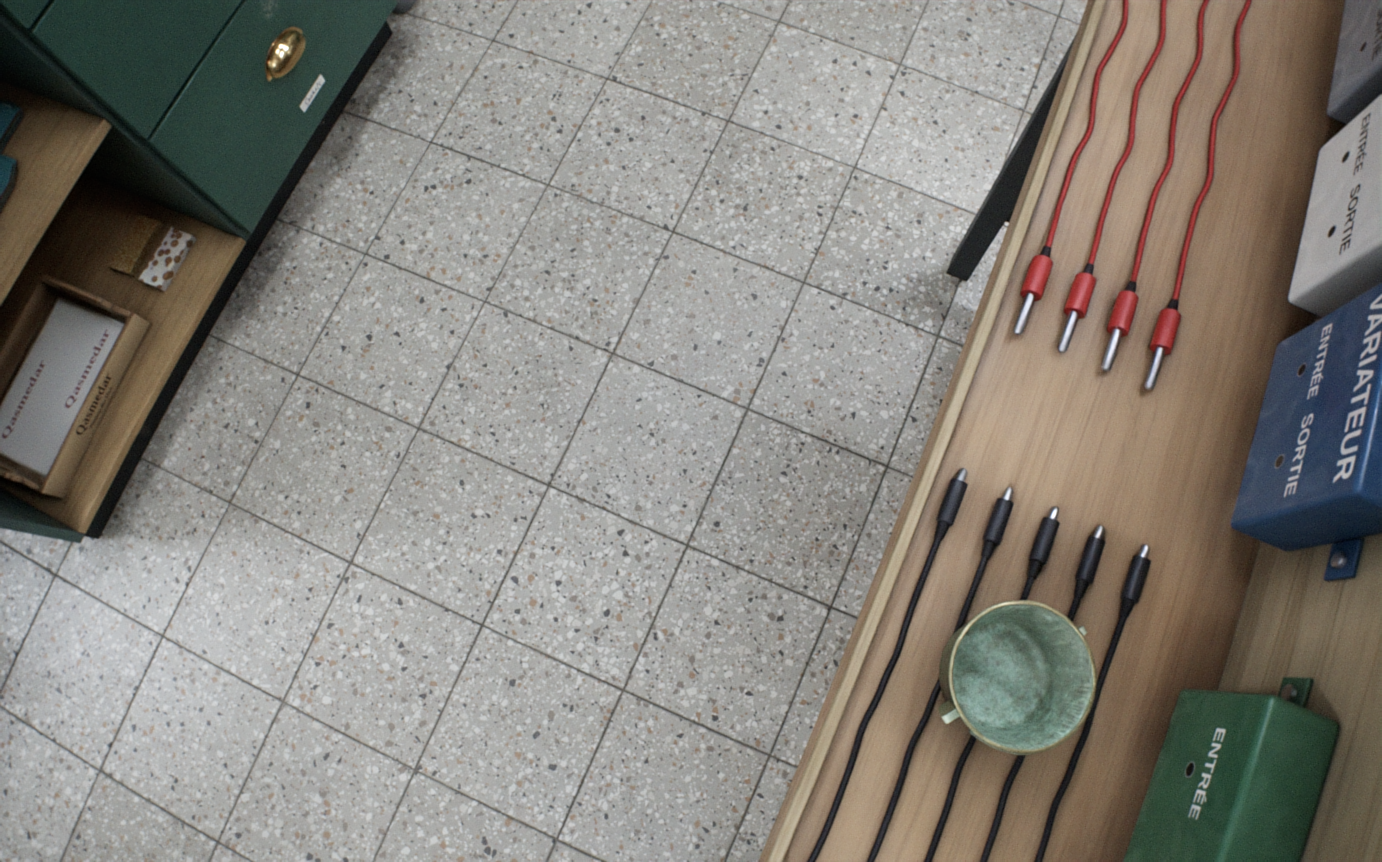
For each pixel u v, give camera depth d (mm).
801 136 1551
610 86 1582
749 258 1497
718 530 1392
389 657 1353
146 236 1385
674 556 1383
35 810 1300
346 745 1323
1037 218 570
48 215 1023
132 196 1420
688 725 1324
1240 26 602
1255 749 374
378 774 1313
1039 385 544
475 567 1384
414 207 1531
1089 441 535
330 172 1553
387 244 1516
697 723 1326
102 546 1400
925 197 1520
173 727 1332
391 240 1517
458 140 1561
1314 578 446
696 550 1385
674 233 1512
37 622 1372
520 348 1466
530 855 1283
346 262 1510
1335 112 541
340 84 1441
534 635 1358
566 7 1626
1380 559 396
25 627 1370
